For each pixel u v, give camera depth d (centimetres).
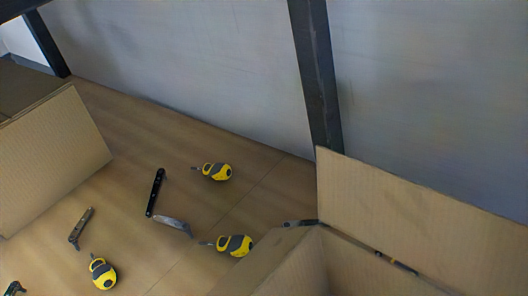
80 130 93.3
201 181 88.5
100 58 127.9
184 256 74.2
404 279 47.5
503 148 59.5
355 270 53.9
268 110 89.4
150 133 106.5
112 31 113.0
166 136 104.0
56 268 78.2
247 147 94.1
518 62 51.5
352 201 48.2
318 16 60.9
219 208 81.4
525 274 37.0
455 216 39.4
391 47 61.5
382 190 44.3
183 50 96.6
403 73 62.8
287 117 86.6
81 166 95.6
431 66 59.2
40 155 87.9
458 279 42.3
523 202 62.6
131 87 125.9
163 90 114.1
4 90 92.4
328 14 65.2
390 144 72.8
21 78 95.6
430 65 59.2
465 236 39.6
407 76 62.6
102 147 98.5
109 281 70.5
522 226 35.3
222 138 98.6
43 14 136.0
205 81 98.3
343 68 69.6
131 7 100.0
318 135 73.9
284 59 77.2
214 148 96.3
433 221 41.4
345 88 71.9
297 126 86.3
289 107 84.3
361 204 47.4
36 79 93.4
